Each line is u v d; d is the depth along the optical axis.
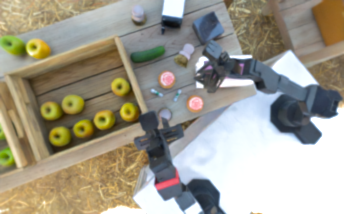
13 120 0.788
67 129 0.826
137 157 1.580
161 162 0.530
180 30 0.911
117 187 1.566
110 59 0.874
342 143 1.711
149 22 0.901
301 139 1.112
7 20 1.521
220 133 1.088
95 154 0.877
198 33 0.881
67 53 0.749
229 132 1.091
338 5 1.304
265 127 1.107
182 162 1.070
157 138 0.580
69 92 0.860
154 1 0.904
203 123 1.472
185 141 1.460
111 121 0.813
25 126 0.733
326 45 1.467
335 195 1.700
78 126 0.796
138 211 1.576
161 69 0.902
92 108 0.866
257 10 1.668
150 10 0.902
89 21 0.881
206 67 0.733
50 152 0.811
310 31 1.468
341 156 1.709
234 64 0.616
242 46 1.655
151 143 0.576
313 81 1.131
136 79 0.894
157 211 1.057
